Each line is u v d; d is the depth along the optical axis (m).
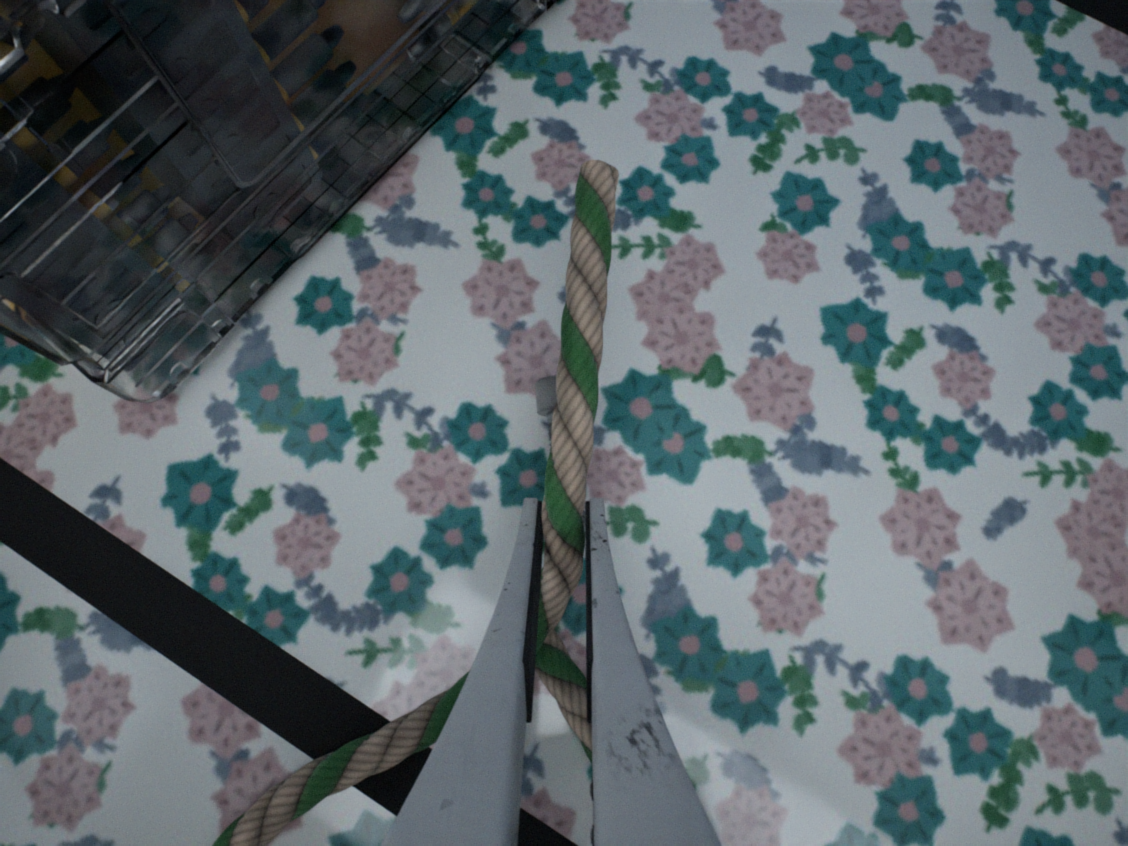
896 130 0.273
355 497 0.238
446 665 0.226
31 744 0.219
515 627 0.160
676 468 0.241
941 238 0.262
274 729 0.221
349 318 0.253
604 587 0.171
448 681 0.225
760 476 0.241
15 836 0.213
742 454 0.242
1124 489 0.241
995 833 0.215
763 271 0.258
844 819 0.216
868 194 0.266
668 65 0.279
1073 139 0.272
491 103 0.274
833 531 0.237
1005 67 0.280
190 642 0.227
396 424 0.244
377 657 0.226
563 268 0.258
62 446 0.241
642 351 0.251
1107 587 0.233
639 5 0.285
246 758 0.219
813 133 0.272
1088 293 0.257
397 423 0.244
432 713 0.212
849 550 0.235
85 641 0.227
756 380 0.249
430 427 0.244
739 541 0.236
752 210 0.264
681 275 0.258
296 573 0.232
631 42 0.281
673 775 0.126
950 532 0.237
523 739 0.150
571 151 0.269
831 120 0.273
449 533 0.236
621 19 0.284
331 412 0.245
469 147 0.269
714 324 0.253
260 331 0.252
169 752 0.219
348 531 0.236
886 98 0.276
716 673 0.226
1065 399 0.248
